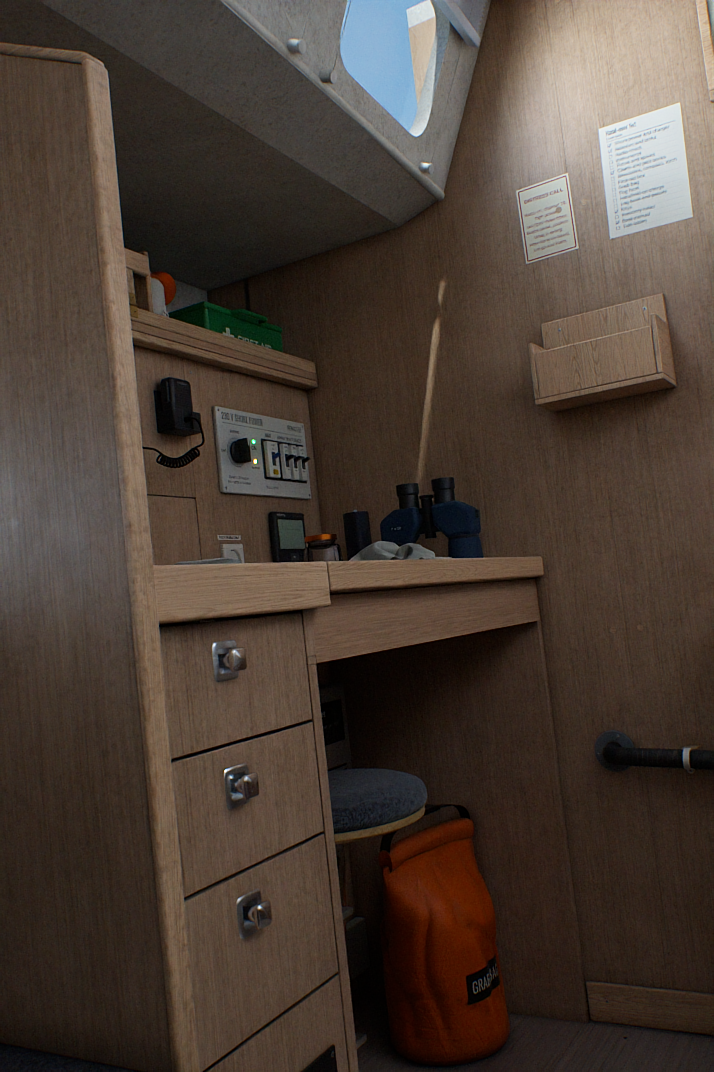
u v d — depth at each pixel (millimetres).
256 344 1946
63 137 843
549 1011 1775
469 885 1734
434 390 1932
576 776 1774
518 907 1808
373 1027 1818
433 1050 1633
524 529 1831
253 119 1504
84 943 819
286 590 1052
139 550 799
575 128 1789
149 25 1257
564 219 1798
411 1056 1655
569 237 1792
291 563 1069
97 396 818
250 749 1003
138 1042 786
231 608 964
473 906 1694
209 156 1594
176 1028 764
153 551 1597
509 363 1851
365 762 1981
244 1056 934
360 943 1947
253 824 991
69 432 835
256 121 1511
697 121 1677
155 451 1636
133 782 792
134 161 1583
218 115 1468
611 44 1756
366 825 1405
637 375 1626
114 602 806
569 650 1784
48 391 849
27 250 865
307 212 1858
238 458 1805
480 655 1853
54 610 842
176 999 767
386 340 1990
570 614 1784
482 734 1849
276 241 1985
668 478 1696
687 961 1670
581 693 1771
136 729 791
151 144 1534
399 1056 1690
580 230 1782
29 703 857
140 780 789
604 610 1751
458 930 1656
